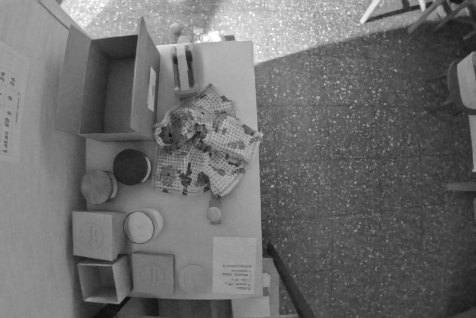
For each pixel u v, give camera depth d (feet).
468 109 3.896
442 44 4.973
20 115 1.412
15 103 1.359
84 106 1.871
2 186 1.247
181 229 2.154
